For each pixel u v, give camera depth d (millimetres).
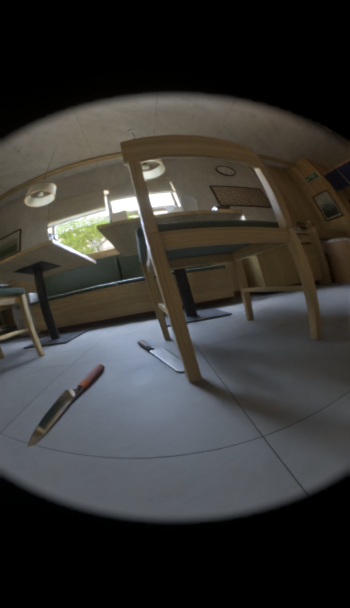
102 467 107
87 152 1182
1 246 1736
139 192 298
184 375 391
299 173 1704
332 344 335
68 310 1559
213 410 235
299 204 2036
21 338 1568
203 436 173
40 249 757
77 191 1761
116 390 352
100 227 744
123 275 1908
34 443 127
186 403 271
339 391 167
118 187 1802
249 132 874
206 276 1626
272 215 2031
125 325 1350
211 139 237
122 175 1782
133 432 197
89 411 262
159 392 326
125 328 1210
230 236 365
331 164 1095
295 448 97
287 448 103
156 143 235
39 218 1766
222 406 242
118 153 1386
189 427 200
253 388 274
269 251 1633
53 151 858
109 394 334
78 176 1705
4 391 311
